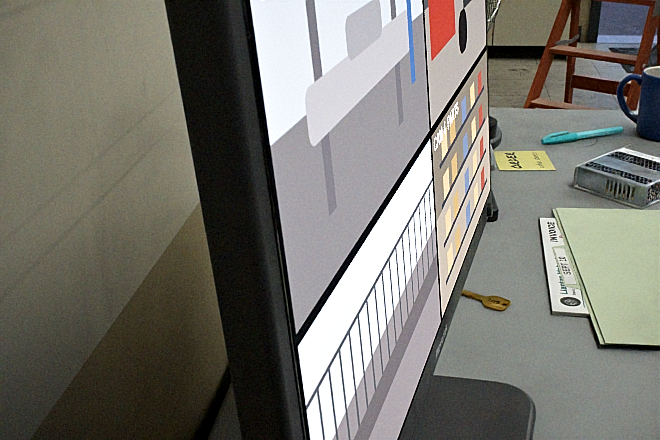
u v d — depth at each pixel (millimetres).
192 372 644
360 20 349
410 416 465
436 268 519
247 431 291
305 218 293
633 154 1090
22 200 372
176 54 240
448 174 549
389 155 401
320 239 309
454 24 553
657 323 754
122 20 479
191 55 238
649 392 672
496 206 979
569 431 629
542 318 778
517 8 4578
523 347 734
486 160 714
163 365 574
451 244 567
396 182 416
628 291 808
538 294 819
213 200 256
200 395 668
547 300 808
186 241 615
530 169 1126
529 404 639
